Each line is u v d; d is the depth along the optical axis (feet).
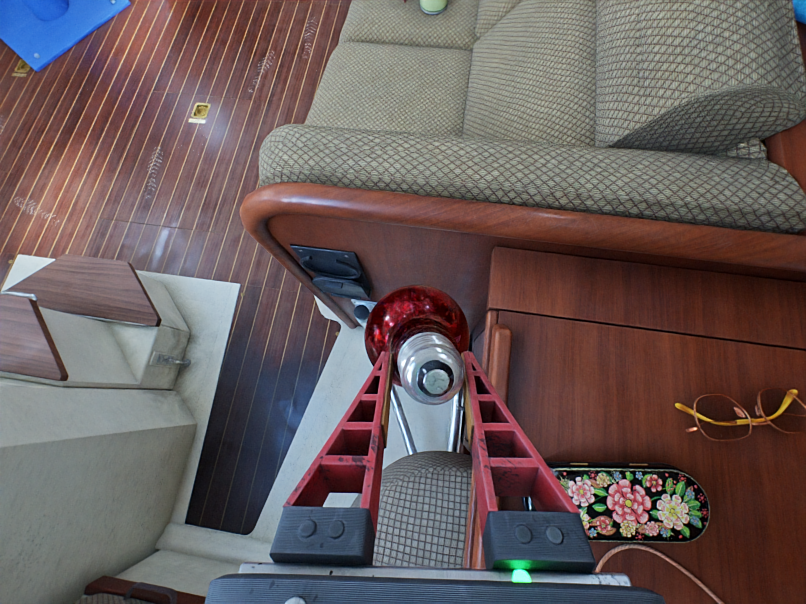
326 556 0.308
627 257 1.311
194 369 3.678
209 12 5.073
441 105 2.768
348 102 2.824
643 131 1.385
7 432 1.958
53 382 2.512
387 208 1.199
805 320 1.242
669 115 1.298
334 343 3.688
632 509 1.021
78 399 2.517
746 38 1.211
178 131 4.522
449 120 2.727
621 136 1.432
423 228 1.330
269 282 3.905
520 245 1.347
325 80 2.956
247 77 4.714
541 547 0.302
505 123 2.245
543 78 2.104
